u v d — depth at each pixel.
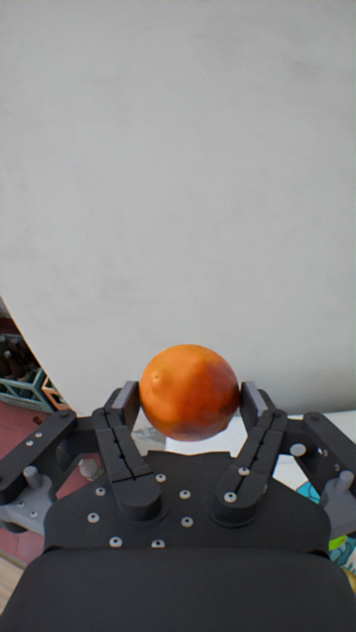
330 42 0.100
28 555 0.613
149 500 0.052
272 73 0.133
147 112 0.165
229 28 0.109
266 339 0.339
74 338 0.366
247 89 0.146
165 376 0.120
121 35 0.115
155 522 0.051
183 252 0.257
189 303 0.304
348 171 0.179
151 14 0.102
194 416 0.121
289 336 0.332
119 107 0.162
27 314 0.338
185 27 0.111
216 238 0.243
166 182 0.208
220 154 0.187
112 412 0.109
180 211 0.227
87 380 0.451
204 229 0.238
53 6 0.083
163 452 0.085
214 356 0.143
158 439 0.650
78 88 0.147
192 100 0.157
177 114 0.166
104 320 0.334
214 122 0.169
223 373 0.135
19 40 0.102
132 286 0.292
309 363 0.373
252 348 0.354
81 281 0.291
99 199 0.221
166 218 0.232
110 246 0.257
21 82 0.135
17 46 0.107
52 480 0.078
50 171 0.200
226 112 0.162
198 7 0.096
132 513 0.050
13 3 0.067
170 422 0.123
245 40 0.115
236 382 0.146
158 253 0.260
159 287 0.290
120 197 0.219
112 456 0.072
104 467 0.085
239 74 0.138
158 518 0.052
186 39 0.119
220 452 0.084
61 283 0.294
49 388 1.019
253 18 0.099
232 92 0.149
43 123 0.167
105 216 0.233
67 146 0.184
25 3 0.072
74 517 0.050
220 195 0.213
